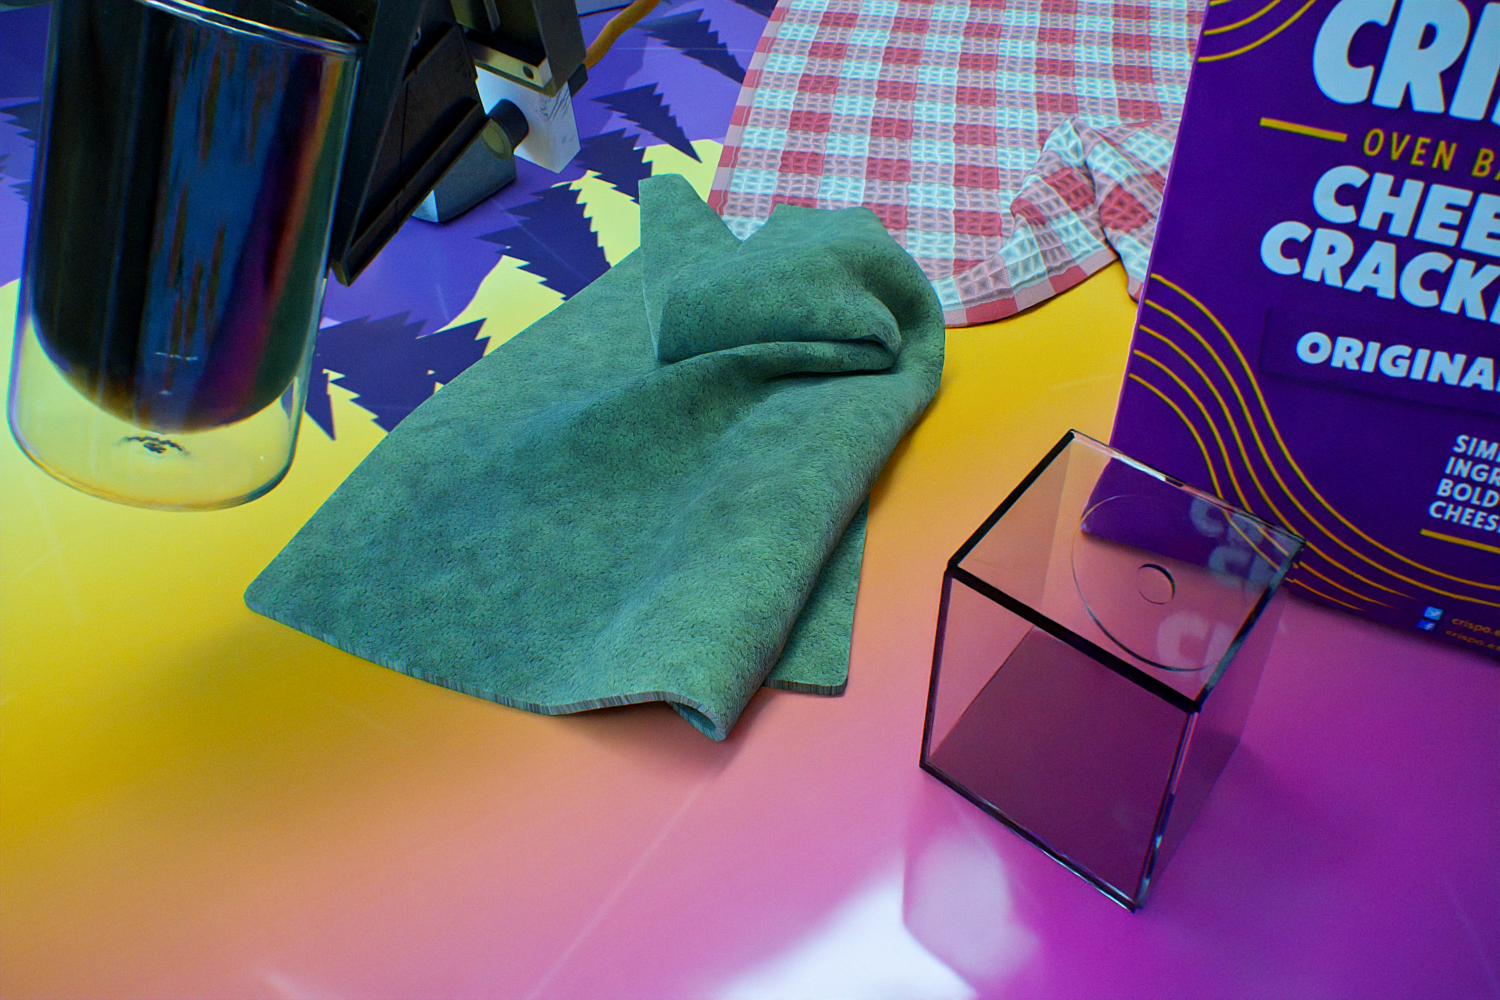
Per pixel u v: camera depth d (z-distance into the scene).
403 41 0.361
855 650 0.444
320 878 0.376
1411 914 0.371
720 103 0.775
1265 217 0.395
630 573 0.464
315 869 0.379
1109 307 0.609
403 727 0.418
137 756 0.409
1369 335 0.399
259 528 0.488
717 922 0.366
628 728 0.418
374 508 0.491
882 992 0.351
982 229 0.658
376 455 0.515
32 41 0.829
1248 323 0.414
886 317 0.542
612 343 0.576
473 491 0.499
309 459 0.519
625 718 0.421
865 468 0.485
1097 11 0.879
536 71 0.402
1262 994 0.353
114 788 0.400
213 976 0.354
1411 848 0.388
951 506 0.501
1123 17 0.871
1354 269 0.391
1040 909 0.371
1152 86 0.789
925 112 0.761
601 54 0.499
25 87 0.778
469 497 0.496
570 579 0.463
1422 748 0.416
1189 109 0.389
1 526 0.488
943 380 0.564
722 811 0.394
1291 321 0.407
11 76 0.789
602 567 0.467
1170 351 0.431
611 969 0.356
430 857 0.382
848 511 0.472
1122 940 0.364
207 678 0.433
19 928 0.364
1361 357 0.403
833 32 0.851
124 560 0.475
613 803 0.396
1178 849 0.387
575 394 0.546
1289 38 0.367
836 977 0.354
